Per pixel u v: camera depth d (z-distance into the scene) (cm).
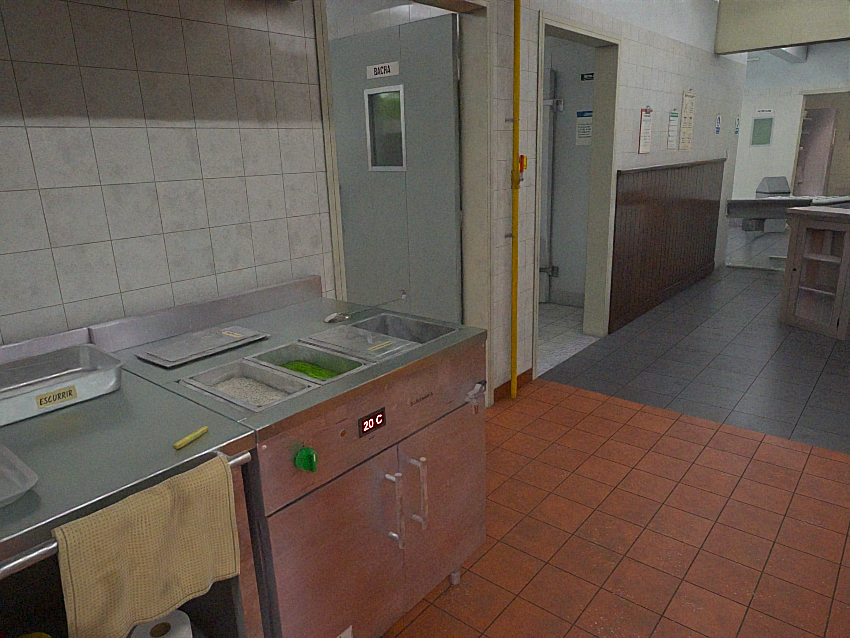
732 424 303.0
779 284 590.7
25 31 140.8
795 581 194.2
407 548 159.9
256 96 190.7
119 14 156.0
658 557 207.6
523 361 356.7
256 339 168.5
